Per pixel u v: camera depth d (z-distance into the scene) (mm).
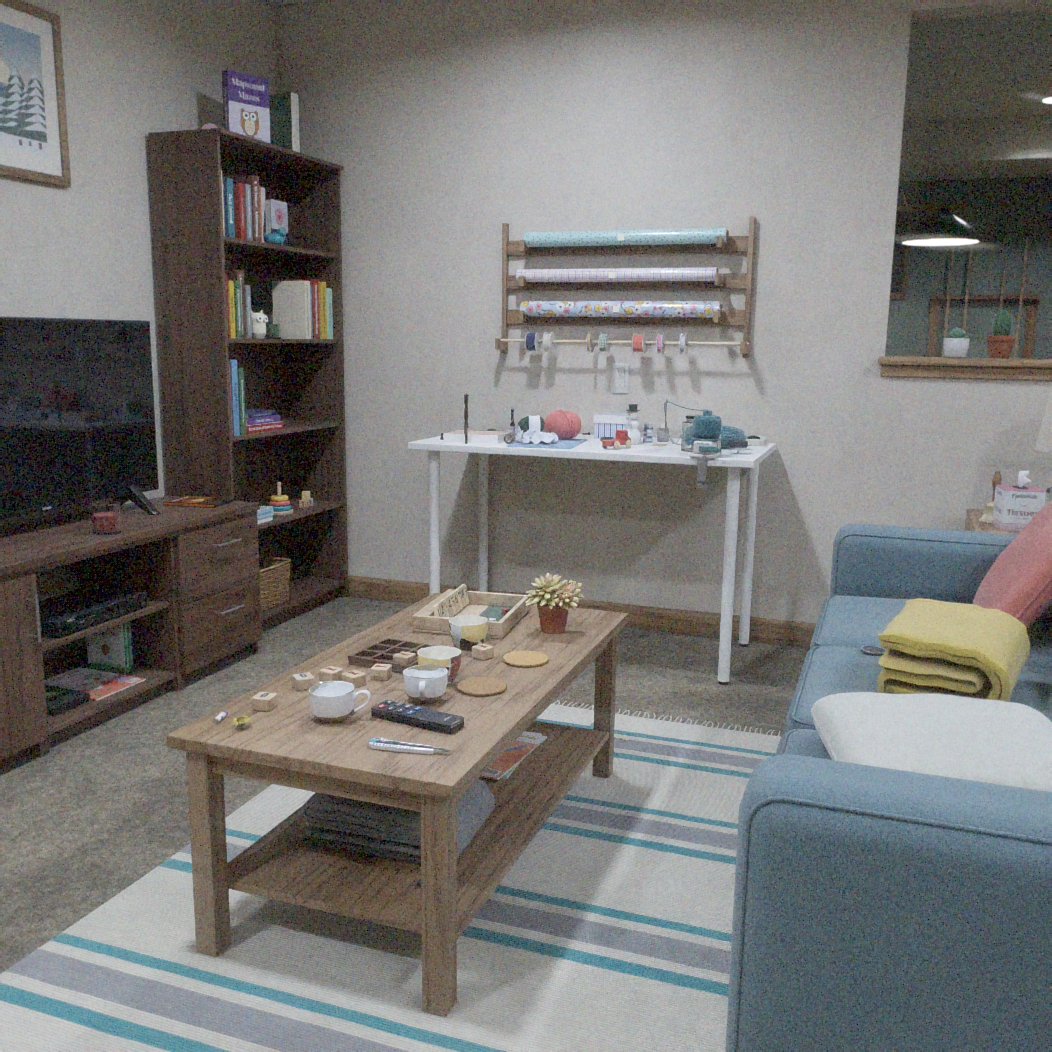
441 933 1670
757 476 3675
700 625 3927
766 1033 1263
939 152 6097
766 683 3391
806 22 3450
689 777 2642
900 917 1177
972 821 1154
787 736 1858
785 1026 1251
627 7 3643
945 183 6781
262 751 1708
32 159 3033
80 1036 1640
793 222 3572
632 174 3736
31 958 1842
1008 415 3440
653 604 3991
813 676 2157
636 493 3938
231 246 3692
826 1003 1227
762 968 1250
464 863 1940
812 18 3441
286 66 4142
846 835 1187
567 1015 1707
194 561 3240
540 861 2208
